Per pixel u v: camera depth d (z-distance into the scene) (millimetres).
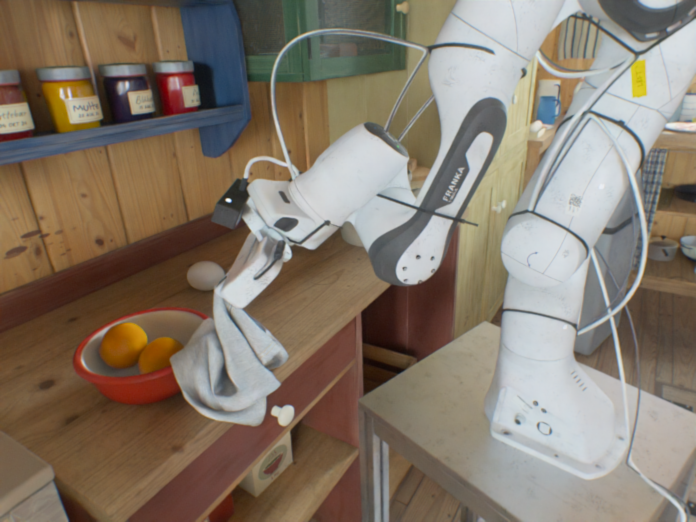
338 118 1679
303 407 905
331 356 963
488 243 2029
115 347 719
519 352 741
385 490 945
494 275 2261
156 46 1099
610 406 743
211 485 719
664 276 2695
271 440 834
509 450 752
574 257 591
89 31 958
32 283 933
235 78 1104
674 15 469
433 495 1554
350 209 626
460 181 566
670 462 723
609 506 658
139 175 1108
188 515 688
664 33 498
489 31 520
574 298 713
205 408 668
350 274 1087
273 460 1071
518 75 557
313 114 1628
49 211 953
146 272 1131
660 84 541
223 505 975
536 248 594
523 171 2363
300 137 1591
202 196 1278
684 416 809
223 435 722
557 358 728
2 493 388
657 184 2501
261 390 703
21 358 826
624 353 2219
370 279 1061
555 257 589
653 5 458
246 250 671
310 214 611
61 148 792
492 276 2199
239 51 1072
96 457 618
